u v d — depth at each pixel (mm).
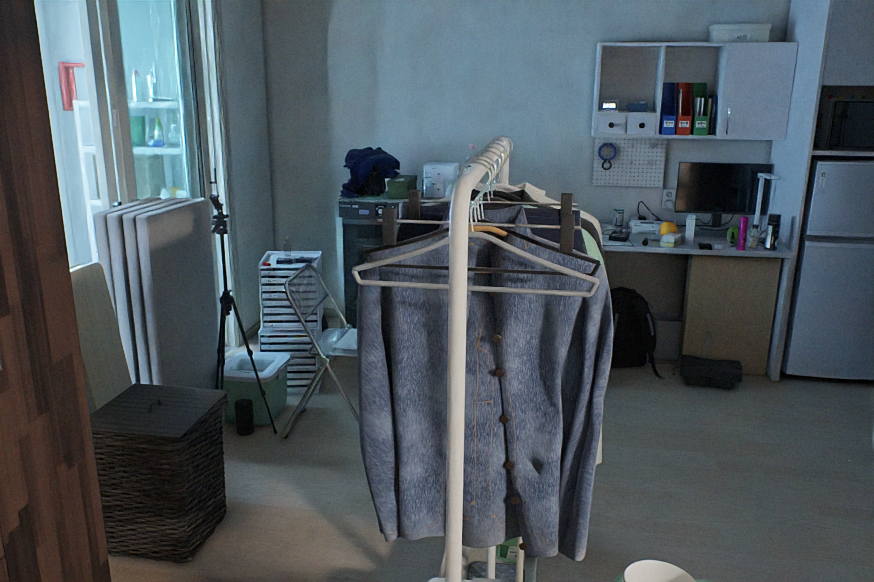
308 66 4855
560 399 1420
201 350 3524
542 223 1425
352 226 4726
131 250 3092
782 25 4337
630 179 4692
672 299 4878
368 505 2964
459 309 1005
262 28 4822
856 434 3586
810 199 3960
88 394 2926
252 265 4856
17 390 1903
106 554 2336
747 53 4162
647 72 4513
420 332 1445
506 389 1425
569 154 4734
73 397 2131
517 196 1605
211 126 4314
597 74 4341
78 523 2185
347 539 2745
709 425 3670
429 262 1390
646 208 4747
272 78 4916
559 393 1414
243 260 4709
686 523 2857
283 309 3881
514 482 1483
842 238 4014
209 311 3570
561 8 4508
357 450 3402
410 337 1438
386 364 1464
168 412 2607
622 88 4562
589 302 1357
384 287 1434
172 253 3232
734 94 4231
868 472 3238
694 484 3133
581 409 1415
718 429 3628
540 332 1406
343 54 4797
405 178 4522
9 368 1870
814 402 3940
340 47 4788
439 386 1458
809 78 3907
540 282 1376
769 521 2873
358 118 4894
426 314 1430
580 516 1469
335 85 4860
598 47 4332
